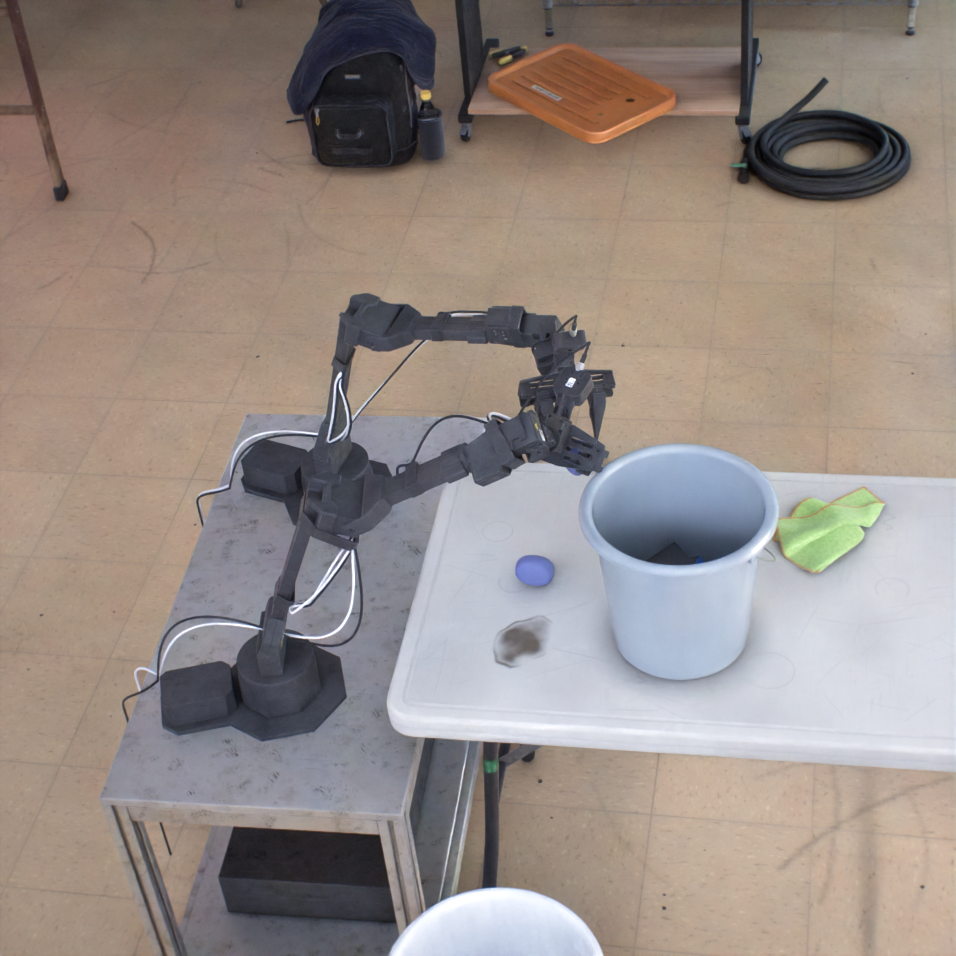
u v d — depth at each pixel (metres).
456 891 3.278
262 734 2.774
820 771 3.418
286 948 3.037
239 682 2.802
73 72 6.069
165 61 6.070
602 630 2.731
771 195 5.047
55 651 3.870
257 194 5.316
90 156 5.595
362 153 5.221
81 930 3.288
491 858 2.986
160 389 4.590
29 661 3.853
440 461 2.535
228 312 4.838
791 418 4.260
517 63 5.503
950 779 3.374
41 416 4.546
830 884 3.214
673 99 5.242
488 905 2.766
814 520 2.868
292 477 3.201
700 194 5.086
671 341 4.547
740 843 3.303
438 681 2.679
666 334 4.573
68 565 4.087
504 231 5.029
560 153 5.340
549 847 3.337
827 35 5.772
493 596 2.811
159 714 2.840
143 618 3.926
